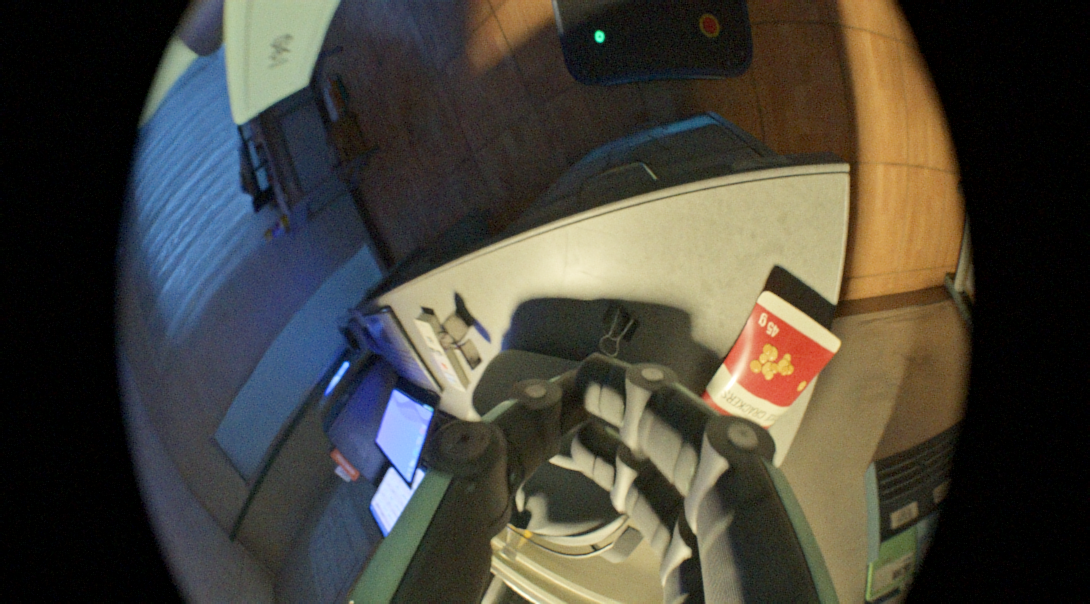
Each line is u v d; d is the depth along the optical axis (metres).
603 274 0.222
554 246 0.232
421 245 1.695
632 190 0.185
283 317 1.212
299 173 1.272
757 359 0.152
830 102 0.280
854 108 0.211
